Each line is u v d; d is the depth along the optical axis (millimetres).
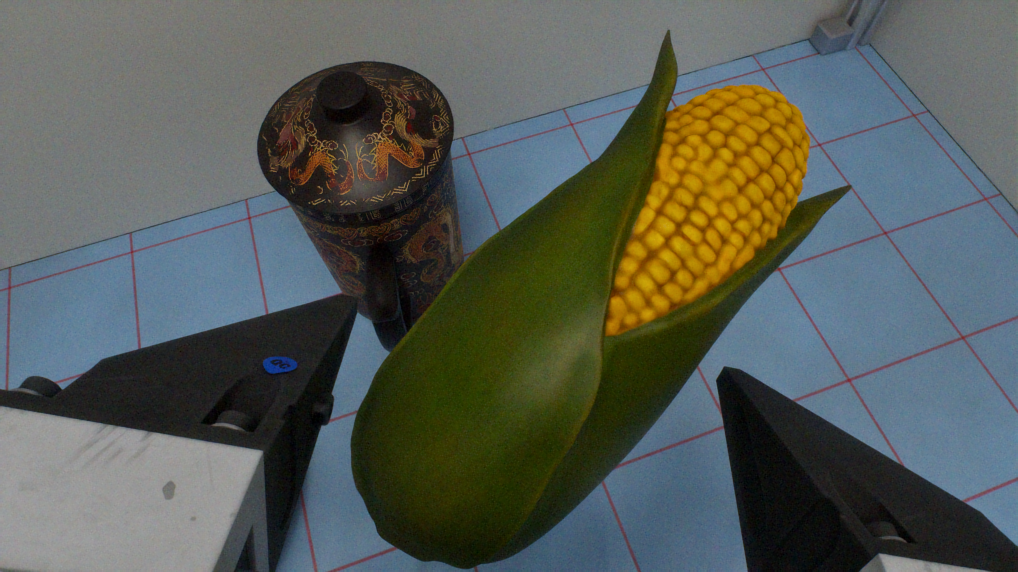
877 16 453
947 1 406
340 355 142
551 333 133
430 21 356
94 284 397
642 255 136
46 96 317
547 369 132
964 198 410
